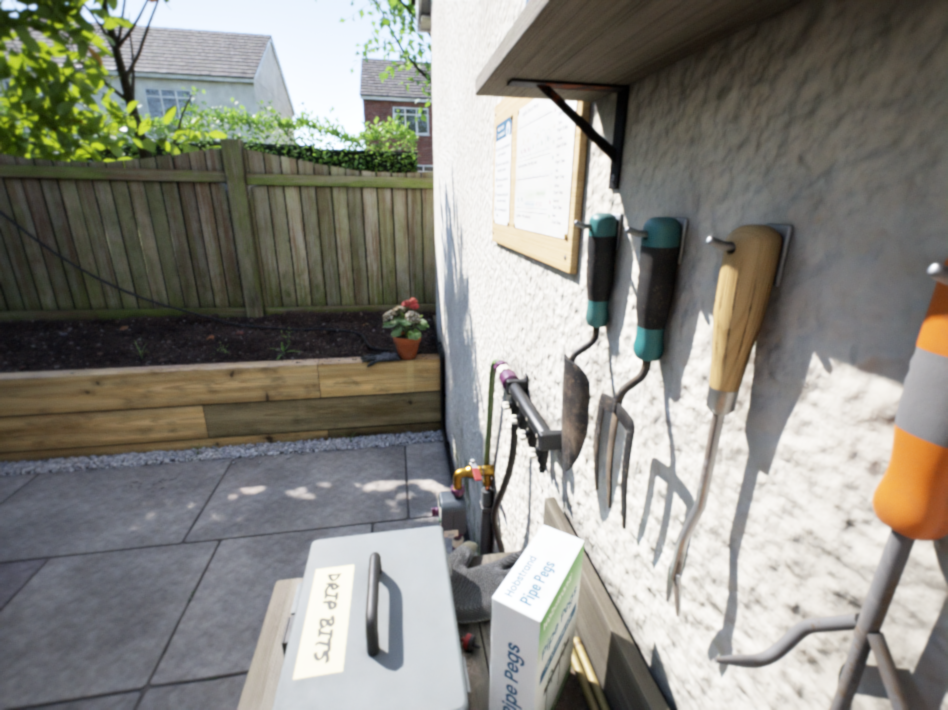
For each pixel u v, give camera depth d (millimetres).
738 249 290
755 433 327
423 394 2648
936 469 192
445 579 590
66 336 2811
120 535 1876
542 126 714
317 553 633
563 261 654
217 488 2187
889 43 228
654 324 413
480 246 1354
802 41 276
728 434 354
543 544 495
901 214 226
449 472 2341
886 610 225
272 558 1768
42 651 1396
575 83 464
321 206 3015
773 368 308
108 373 2316
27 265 2820
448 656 491
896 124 227
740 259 290
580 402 546
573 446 573
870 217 241
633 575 515
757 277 288
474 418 1617
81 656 1382
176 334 2888
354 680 466
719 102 347
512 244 935
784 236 290
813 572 285
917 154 218
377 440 2609
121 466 2350
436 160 2574
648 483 474
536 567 464
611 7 285
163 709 1244
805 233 280
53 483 2207
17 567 1708
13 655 1383
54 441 2358
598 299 526
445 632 518
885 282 235
